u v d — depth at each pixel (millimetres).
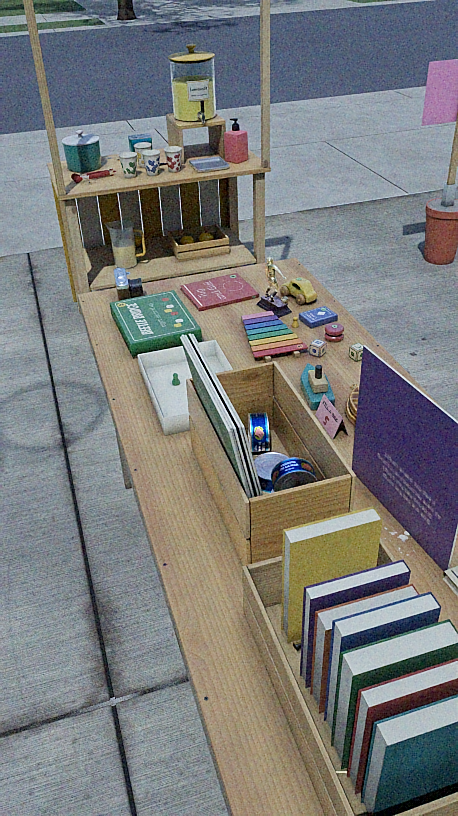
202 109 3004
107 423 2859
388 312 3535
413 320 3458
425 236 3958
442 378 3032
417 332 3361
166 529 1346
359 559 1047
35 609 2107
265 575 1124
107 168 3126
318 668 978
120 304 2016
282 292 2117
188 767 1702
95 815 1619
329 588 944
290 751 985
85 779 1688
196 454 1491
